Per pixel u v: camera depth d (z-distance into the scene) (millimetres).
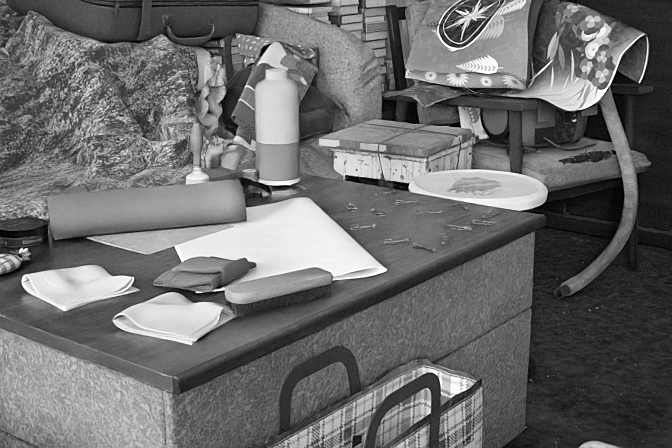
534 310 2846
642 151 3379
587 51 2818
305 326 1415
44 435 1441
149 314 1397
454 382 1572
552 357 2526
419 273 1632
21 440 1486
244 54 2962
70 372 1370
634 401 2285
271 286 1438
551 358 2520
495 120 3047
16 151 2426
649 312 2831
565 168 2860
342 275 1611
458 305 1785
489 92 2948
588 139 3157
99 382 1335
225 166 2597
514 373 2006
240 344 1338
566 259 3300
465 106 2908
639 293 2983
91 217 1792
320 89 3033
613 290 3008
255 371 1372
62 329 1389
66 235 1793
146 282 1580
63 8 2665
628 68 2906
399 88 3206
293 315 1441
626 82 3363
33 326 1400
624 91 3066
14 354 1444
